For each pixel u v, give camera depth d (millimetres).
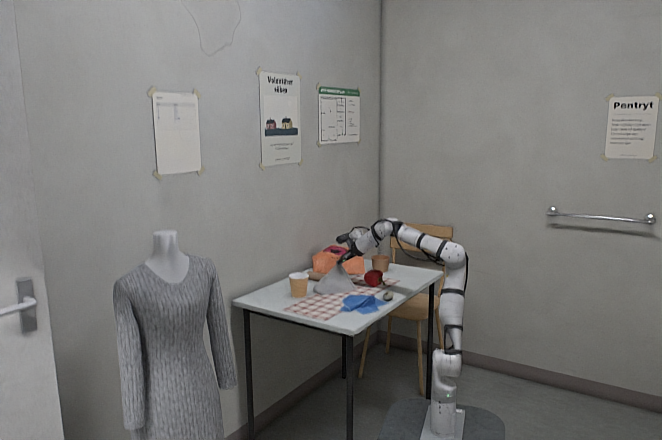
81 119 1612
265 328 2485
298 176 2589
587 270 2726
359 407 2725
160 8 1815
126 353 1474
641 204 2540
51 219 1563
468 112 2939
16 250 1362
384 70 3183
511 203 2888
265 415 2550
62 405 1650
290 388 2709
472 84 2901
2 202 1321
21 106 1339
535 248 2855
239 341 2336
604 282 2689
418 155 3149
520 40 2726
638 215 2555
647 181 2510
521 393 2850
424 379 3015
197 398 1622
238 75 2169
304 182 2636
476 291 3085
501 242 2955
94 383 1739
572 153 2675
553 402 2755
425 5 2976
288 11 2400
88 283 1686
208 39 2013
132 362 1479
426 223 3193
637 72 2461
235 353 2321
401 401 2222
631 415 2625
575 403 2743
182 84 1928
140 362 1500
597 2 2505
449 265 2059
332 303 2180
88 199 1658
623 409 2680
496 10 2767
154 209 1877
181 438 1587
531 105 2748
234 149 2192
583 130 2630
